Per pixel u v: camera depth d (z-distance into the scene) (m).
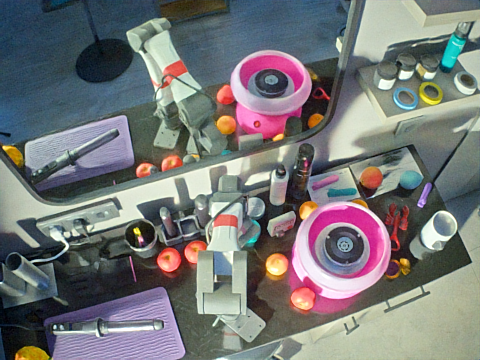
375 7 0.838
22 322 1.162
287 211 1.323
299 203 1.335
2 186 0.965
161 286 1.221
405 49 0.990
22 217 1.110
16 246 1.235
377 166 1.390
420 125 1.312
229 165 1.216
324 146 1.288
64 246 1.271
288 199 1.342
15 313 1.174
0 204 1.024
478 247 2.076
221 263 0.839
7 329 1.150
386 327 1.911
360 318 1.595
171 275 1.236
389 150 1.452
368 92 0.985
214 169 1.210
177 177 1.187
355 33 0.895
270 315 1.179
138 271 1.241
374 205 1.327
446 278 2.008
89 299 1.201
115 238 1.289
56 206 1.119
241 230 1.137
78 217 1.157
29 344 1.132
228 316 1.113
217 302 0.807
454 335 1.871
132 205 1.242
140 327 1.113
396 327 1.908
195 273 1.238
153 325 1.113
